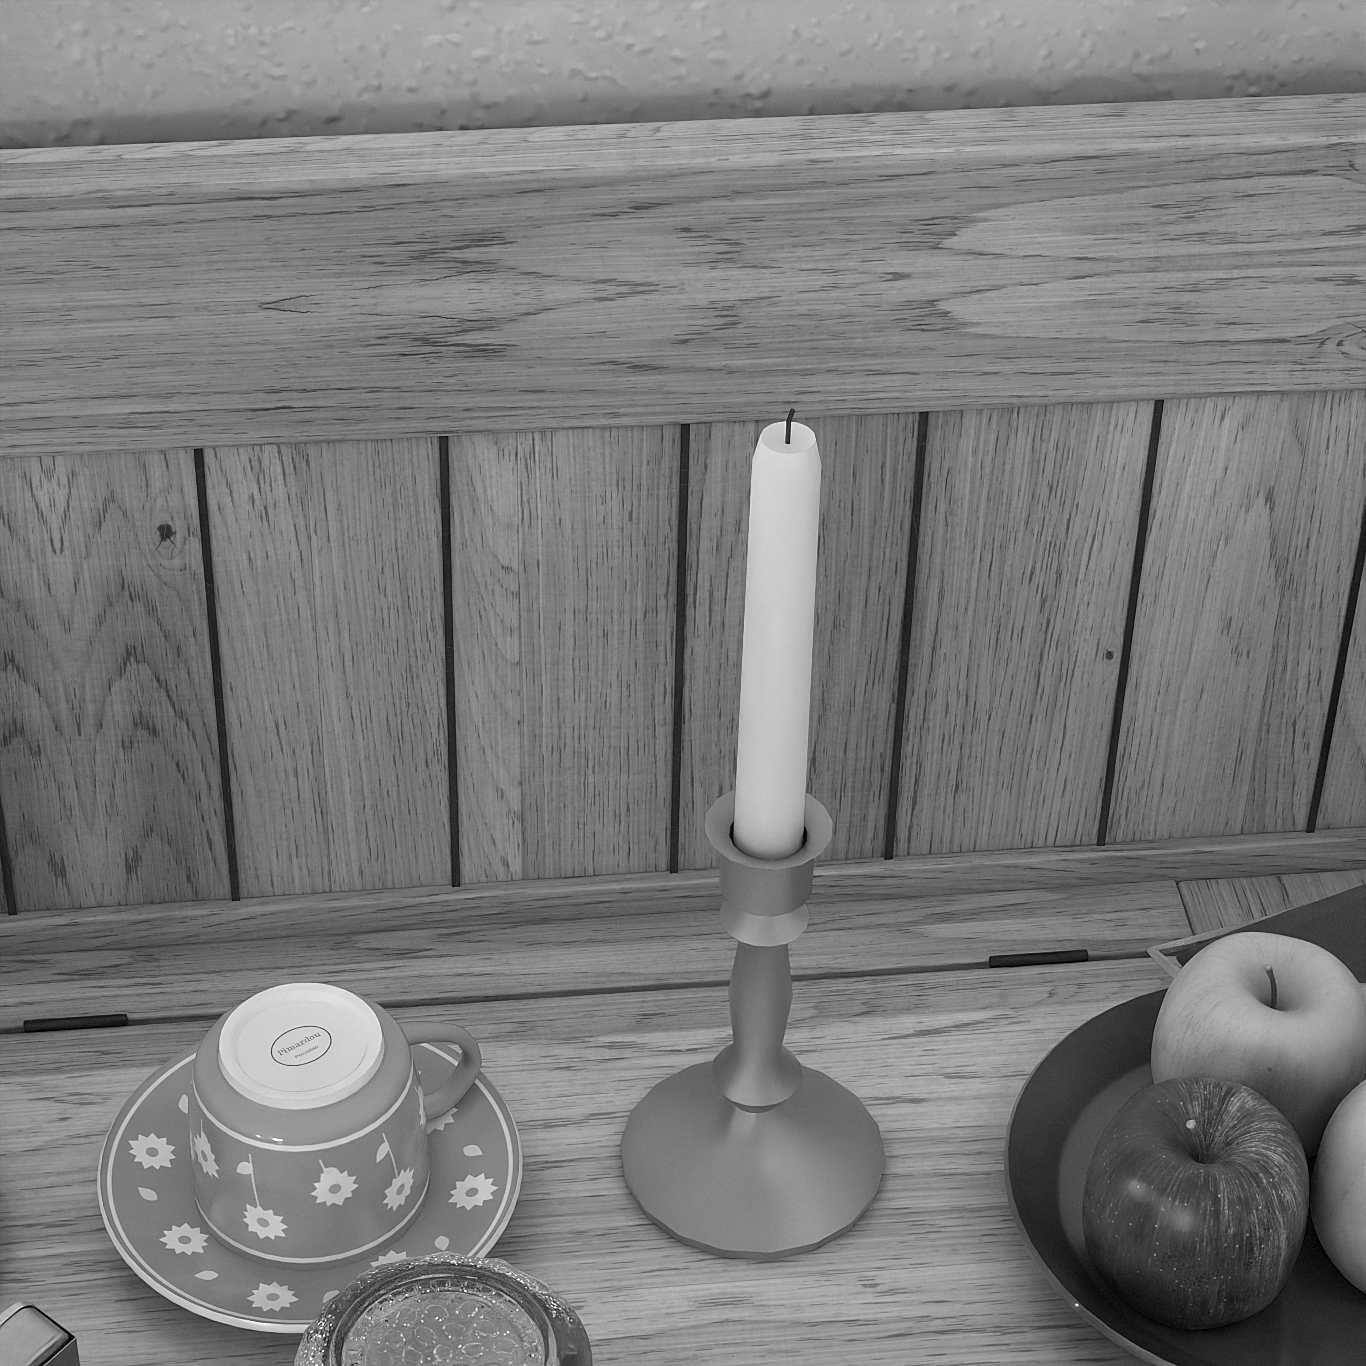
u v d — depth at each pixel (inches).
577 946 68.69
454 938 68.79
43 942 68.12
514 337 60.30
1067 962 68.72
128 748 65.62
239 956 68.28
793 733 43.02
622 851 68.76
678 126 59.30
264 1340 45.92
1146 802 69.54
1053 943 69.02
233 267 58.74
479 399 61.05
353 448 61.80
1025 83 61.22
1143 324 61.65
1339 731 68.90
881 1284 46.86
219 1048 45.52
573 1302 46.52
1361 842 70.50
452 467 62.31
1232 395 62.94
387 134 58.94
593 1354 45.85
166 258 58.48
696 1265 47.06
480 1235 46.36
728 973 68.19
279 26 58.84
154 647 64.15
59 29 58.41
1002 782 68.74
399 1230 46.57
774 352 61.12
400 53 59.43
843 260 60.05
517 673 65.54
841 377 61.63
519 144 58.75
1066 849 69.99
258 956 68.29
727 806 44.84
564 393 61.17
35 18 58.23
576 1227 47.53
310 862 68.00
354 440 61.43
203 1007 67.19
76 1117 48.92
